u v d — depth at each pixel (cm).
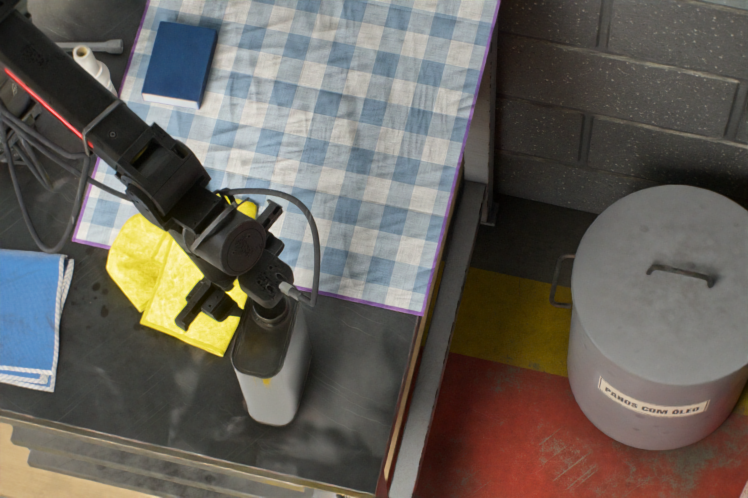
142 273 243.0
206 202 209.5
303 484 236.6
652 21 274.0
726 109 292.7
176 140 209.3
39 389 239.4
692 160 311.3
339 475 234.5
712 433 325.2
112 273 242.9
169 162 206.7
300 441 236.1
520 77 299.2
